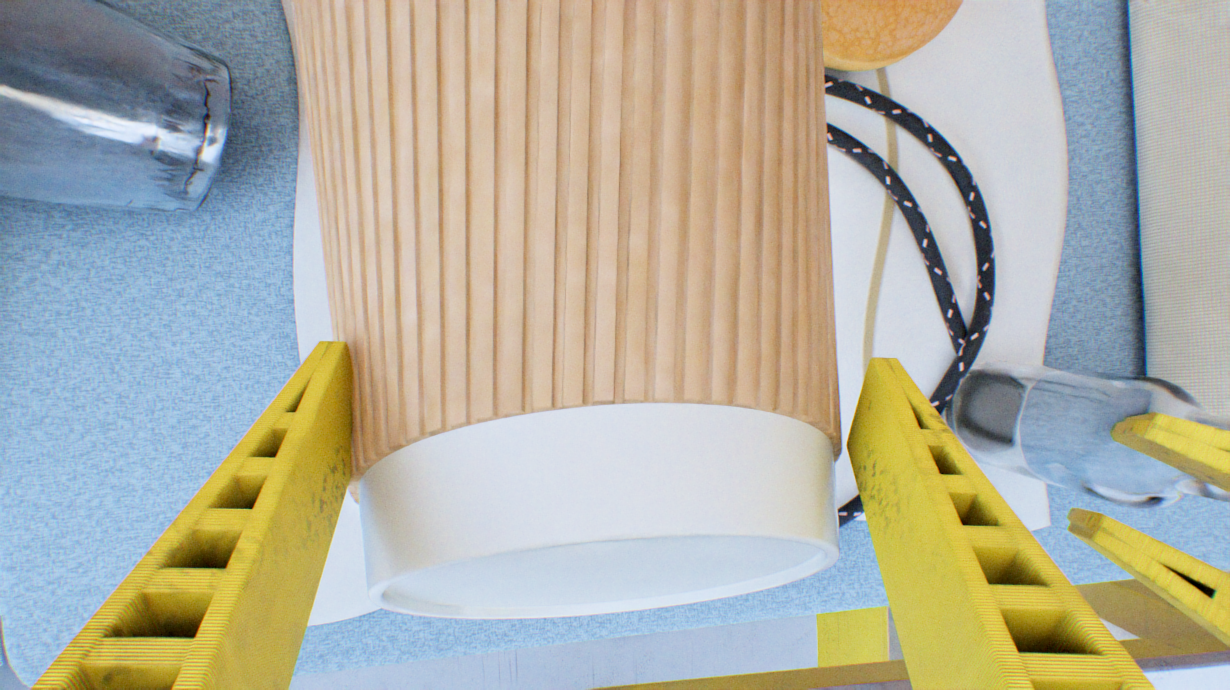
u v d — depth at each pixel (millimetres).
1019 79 406
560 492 107
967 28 402
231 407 365
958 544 99
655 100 123
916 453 111
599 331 111
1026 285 410
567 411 110
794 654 991
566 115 120
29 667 359
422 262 121
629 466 108
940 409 396
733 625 980
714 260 119
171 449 363
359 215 131
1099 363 418
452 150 121
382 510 120
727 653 980
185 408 363
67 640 360
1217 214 395
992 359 410
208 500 100
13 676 1112
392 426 118
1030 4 405
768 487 114
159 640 85
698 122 123
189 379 363
